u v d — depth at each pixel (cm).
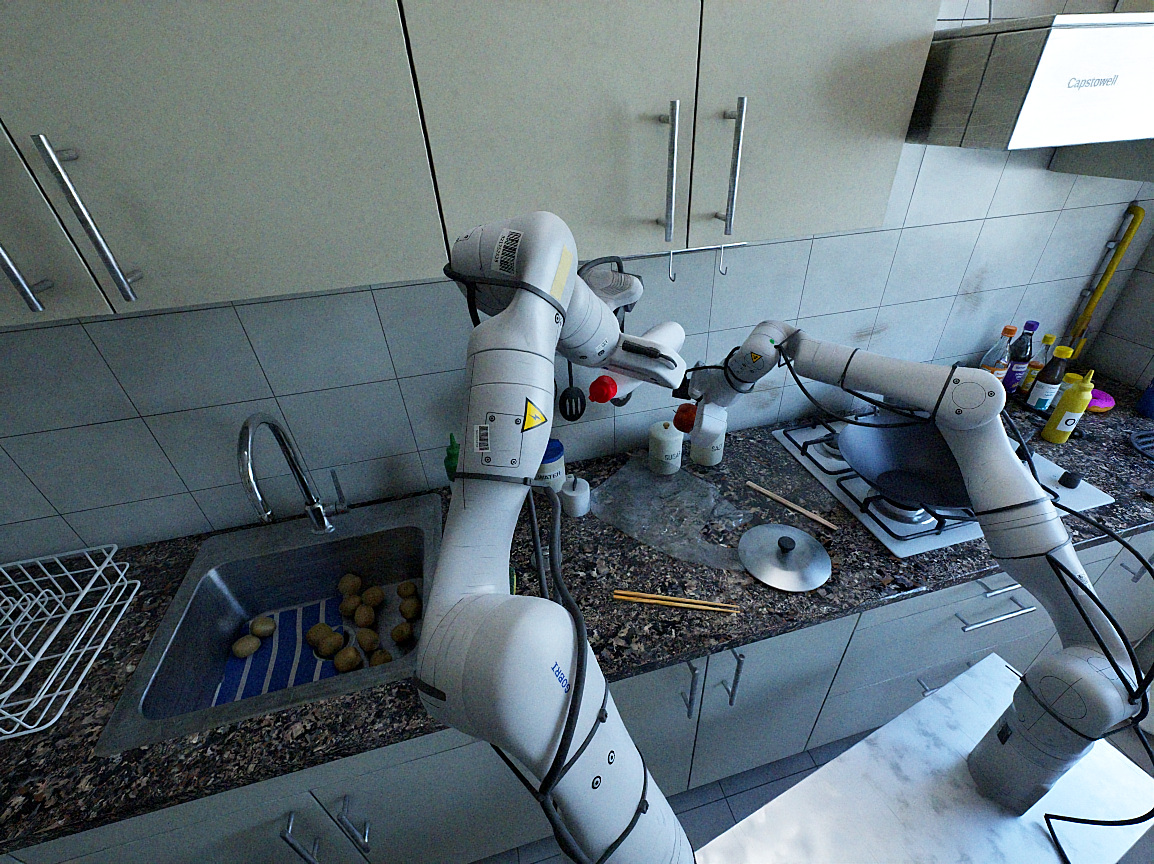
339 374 106.7
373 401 111.8
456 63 57.5
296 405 107.9
